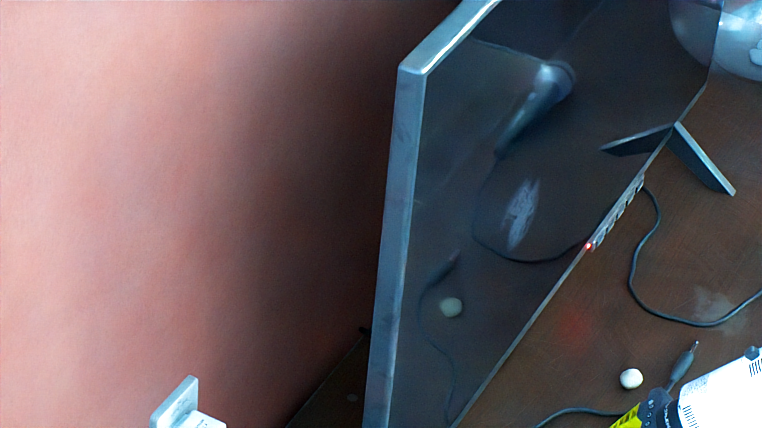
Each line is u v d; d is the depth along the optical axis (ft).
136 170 5.198
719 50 8.835
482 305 6.214
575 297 7.334
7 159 4.577
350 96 6.414
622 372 6.979
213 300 5.967
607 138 6.946
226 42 5.427
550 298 7.006
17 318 4.886
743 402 5.833
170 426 5.912
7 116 4.511
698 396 5.961
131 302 5.449
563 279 7.085
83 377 5.338
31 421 5.148
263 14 5.584
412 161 5.139
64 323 5.126
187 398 5.962
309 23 5.903
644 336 7.148
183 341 5.868
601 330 7.174
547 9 5.746
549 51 5.915
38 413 5.169
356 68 6.377
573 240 7.010
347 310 7.115
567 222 6.840
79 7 4.636
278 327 6.544
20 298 4.864
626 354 7.062
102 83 4.866
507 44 5.513
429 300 5.680
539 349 7.080
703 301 7.322
